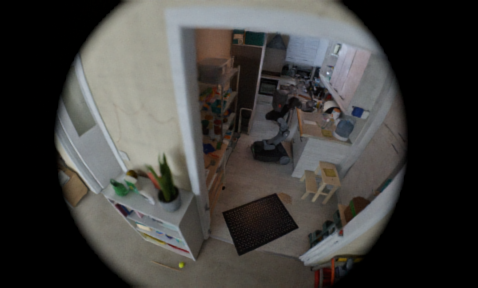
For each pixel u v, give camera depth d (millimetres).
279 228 1953
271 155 2818
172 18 489
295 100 2076
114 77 724
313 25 405
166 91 697
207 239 1824
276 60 4492
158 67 633
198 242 1590
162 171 849
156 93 718
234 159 2922
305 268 1588
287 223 2008
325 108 2689
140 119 857
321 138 2091
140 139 970
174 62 588
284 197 2345
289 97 2174
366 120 1775
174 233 1209
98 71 726
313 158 2327
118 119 913
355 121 2024
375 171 1575
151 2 476
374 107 1653
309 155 2315
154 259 1587
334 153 2172
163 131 865
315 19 393
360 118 1916
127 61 650
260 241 1819
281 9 412
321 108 2629
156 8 488
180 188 1213
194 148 879
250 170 2733
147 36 560
